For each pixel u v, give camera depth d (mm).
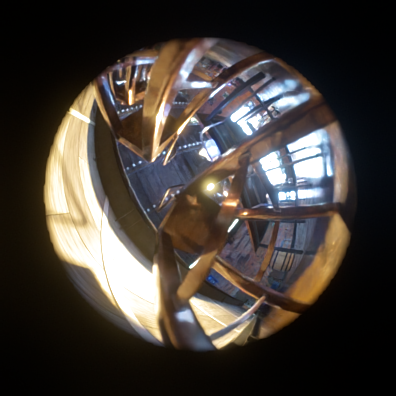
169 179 5202
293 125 58
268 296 106
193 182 339
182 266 719
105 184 450
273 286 1561
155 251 224
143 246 572
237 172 147
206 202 500
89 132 218
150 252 593
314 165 281
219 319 263
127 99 250
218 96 4396
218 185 7201
